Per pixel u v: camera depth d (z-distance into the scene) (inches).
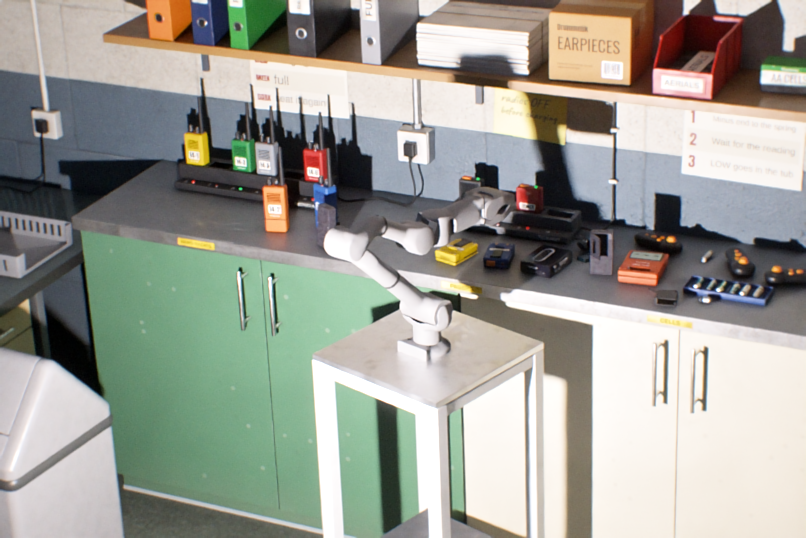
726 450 173.37
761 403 169.77
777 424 169.91
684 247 182.53
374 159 198.10
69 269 199.83
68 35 209.53
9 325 194.86
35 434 168.96
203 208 196.73
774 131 176.91
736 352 168.79
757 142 178.09
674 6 176.39
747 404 170.44
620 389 175.80
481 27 176.27
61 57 211.21
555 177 189.33
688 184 183.13
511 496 186.50
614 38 170.37
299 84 198.36
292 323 190.00
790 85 168.01
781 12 172.11
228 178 199.74
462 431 186.24
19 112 217.18
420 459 183.80
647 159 184.04
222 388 197.67
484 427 184.56
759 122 177.21
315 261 184.18
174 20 190.40
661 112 181.31
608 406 177.15
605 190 187.40
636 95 170.00
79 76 211.16
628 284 175.24
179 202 198.55
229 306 192.76
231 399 197.73
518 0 183.27
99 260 198.08
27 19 211.17
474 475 187.49
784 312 168.52
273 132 196.33
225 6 190.06
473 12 180.87
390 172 197.87
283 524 204.96
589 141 186.03
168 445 204.41
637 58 172.91
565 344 176.49
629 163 185.01
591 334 174.77
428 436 160.72
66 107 213.83
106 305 200.20
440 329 165.25
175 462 204.96
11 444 167.92
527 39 174.34
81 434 174.87
